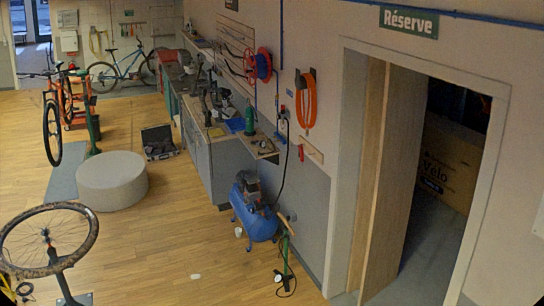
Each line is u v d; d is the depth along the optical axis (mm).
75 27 6990
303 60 2368
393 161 2002
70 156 4173
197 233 2972
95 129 4610
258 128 3261
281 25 2610
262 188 3341
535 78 951
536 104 949
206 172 3351
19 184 3436
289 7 2504
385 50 1593
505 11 1039
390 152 1964
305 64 2346
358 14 1781
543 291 858
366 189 2130
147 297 2212
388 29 1581
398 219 2187
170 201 3434
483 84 1120
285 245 2371
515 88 1017
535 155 947
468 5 1174
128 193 3265
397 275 2426
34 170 3759
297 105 2353
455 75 1233
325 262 2225
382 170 1947
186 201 3450
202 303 2201
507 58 1041
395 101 1905
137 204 3341
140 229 2968
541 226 908
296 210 2640
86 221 2993
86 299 2109
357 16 1790
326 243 2223
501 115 1055
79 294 2150
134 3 7492
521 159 993
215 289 2339
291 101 2586
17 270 1519
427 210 3210
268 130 3062
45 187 3452
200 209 3329
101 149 4419
